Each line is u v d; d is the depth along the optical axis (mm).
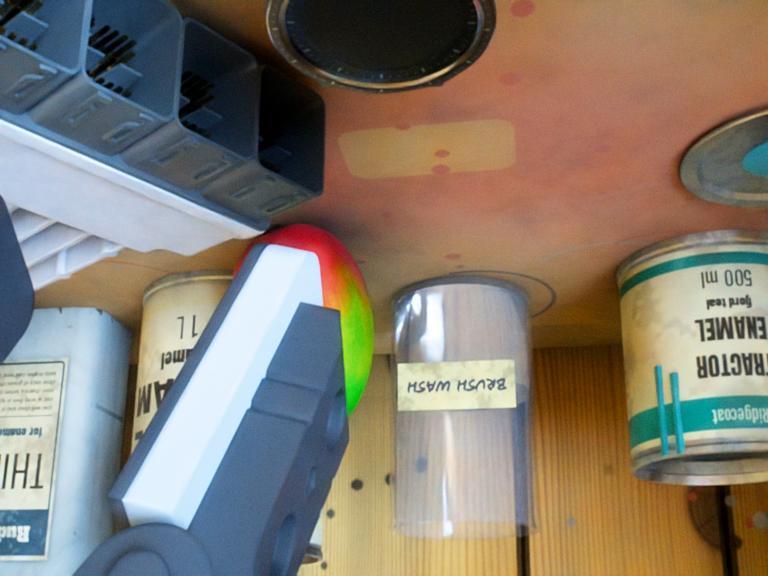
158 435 89
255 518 87
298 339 103
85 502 521
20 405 533
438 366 476
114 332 566
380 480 629
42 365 538
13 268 127
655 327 442
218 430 90
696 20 292
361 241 453
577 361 628
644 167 381
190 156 285
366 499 627
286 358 101
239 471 91
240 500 88
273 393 97
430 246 458
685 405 422
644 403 442
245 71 303
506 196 406
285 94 319
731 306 425
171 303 492
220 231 336
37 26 256
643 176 388
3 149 283
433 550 610
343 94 333
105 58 291
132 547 79
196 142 276
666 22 293
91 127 270
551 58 312
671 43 303
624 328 469
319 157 317
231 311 100
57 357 540
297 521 96
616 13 289
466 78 323
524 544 623
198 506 88
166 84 275
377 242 454
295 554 97
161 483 85
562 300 525
